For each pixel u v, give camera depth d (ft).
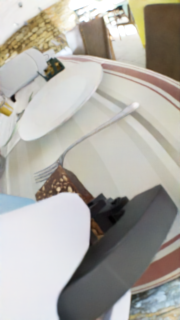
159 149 0.367
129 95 0.509
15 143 1.033
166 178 0.326
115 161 0.442
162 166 0.344
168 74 1.192
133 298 1.385
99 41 1.888
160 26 0.693
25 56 1.319
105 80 0.652
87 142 0.546
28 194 0.650
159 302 0.905
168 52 0.927
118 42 5.914
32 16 8.003
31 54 1.352
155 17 0.622
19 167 0.818
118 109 0.520
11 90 1.601
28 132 0.819
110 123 0.487
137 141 0.421
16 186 0.757
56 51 14.759
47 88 1.029
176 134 0.346
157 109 0.411
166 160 0.343
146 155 0.386
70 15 9.766
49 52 1.557
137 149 0.411
